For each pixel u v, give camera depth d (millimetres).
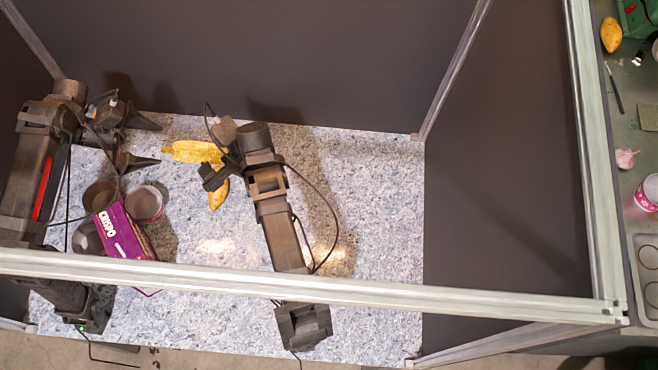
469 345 815
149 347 1963
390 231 1338
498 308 444
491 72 892
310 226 1334
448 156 1146
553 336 542
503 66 833
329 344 1234
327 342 1235
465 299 450
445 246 1102
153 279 442
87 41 1151
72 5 1041
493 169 839
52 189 1315
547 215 627
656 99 1434
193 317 1244
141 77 1273
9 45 1079
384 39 1066
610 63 1471
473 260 901
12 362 1924
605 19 1487
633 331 1206
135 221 1211
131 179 1361
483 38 956
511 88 788
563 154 598
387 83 1213
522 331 619
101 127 990
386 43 1078
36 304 1240
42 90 1225
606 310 454
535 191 668
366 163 1402
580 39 547
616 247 467
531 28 727
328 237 1326
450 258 1053
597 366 1999
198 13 1036
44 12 1067
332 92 1268
